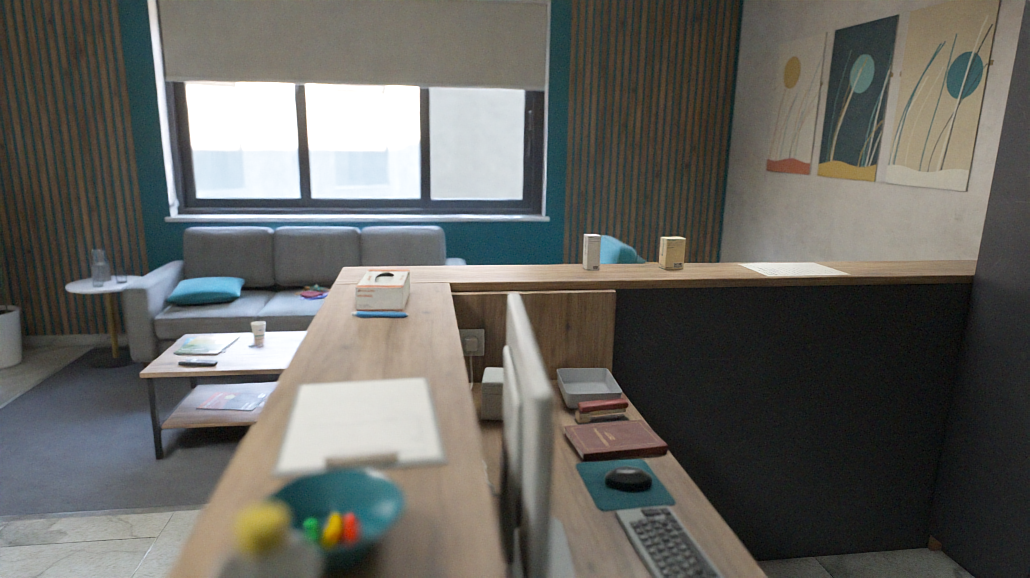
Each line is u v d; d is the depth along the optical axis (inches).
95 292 155.84
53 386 150.78
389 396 42.99
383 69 176.18
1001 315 82.49
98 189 171.29
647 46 182.34
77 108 166.17
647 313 81.47
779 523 91.71
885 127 128.18
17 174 167.81
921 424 91.08
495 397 67.69
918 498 94.03
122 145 169.60
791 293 83.56
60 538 95.31
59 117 166.33
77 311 178.03
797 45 156.94
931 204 116.96
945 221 113.90
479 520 29.58
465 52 178.03
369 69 175.69
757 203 177.46
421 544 27.78
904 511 94.23
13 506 102.83
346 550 24.60
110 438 125.97
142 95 167.76
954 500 90.32
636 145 188.18
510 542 44.55
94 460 117.58
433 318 61.86
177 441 125.23
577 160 186.85
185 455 119.84
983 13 105.18
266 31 170.08
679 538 47.94
